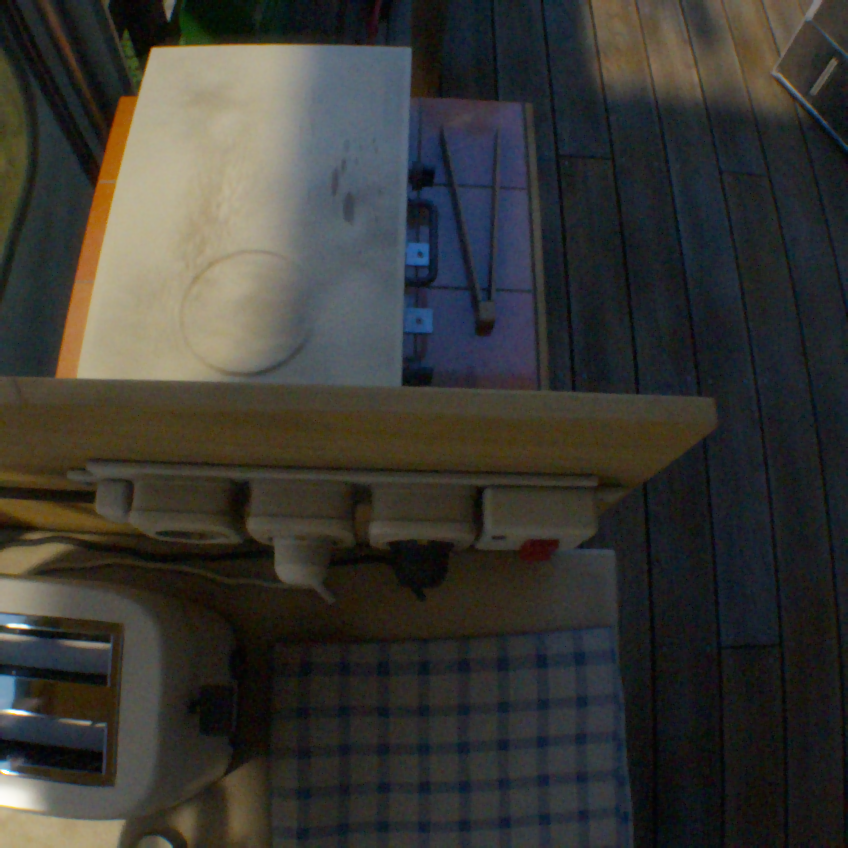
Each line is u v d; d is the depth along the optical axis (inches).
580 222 70.19
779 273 69.81
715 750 55.63
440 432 14.05
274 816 22.73
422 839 22.96
